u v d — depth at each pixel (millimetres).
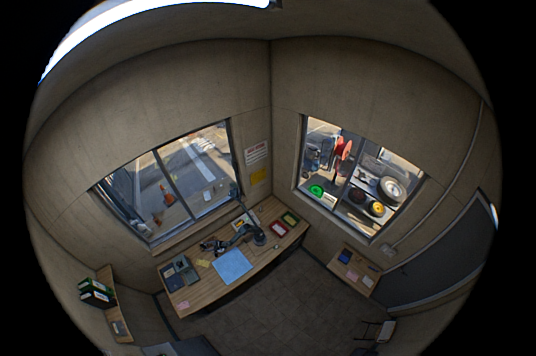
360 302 1237
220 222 1556
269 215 1718
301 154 1332
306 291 1546
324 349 796
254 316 1317
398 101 469
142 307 884
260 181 1669
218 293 1040
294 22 407
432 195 453
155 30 244
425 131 405
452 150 285
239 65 842
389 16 117
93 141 443
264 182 1731
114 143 557
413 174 3093
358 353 508
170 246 1147
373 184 2128
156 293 1352
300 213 1655
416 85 342
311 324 1156
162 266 1184
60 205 288
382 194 1827
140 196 2985
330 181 3131
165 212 1457
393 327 509
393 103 497
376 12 134
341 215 1317
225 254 1354
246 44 770
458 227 290
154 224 1324
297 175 1515
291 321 1231
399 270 815
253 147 1334
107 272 635
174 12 181
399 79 403
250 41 771
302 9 262
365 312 1084
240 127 1135
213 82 805
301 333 1070
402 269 782
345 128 807
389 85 465
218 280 1142
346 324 1032
